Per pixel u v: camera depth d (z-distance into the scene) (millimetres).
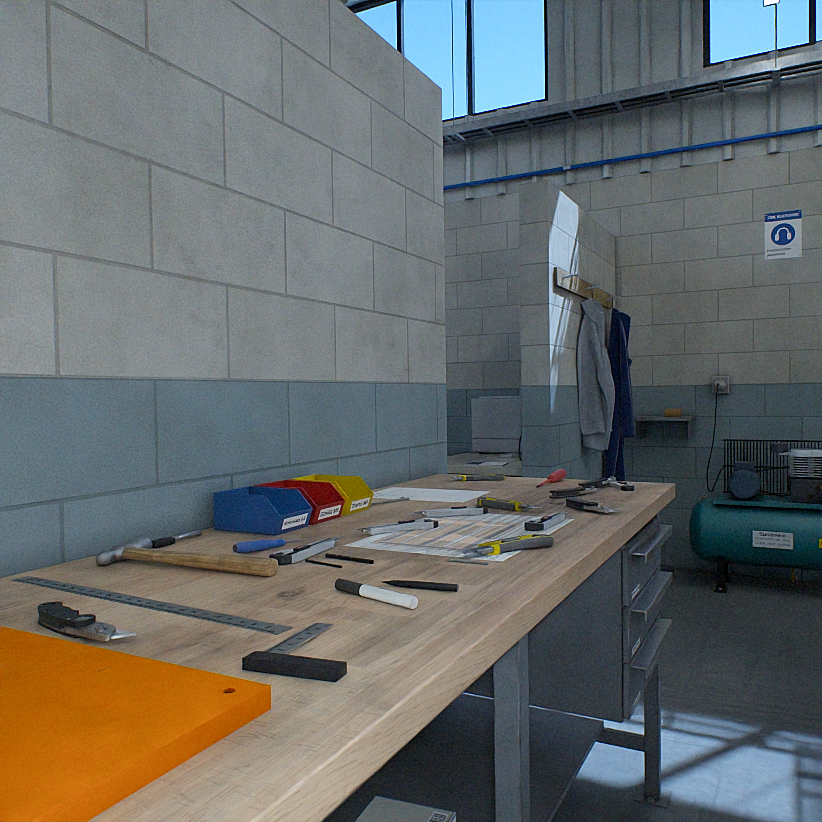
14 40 1099
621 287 4822
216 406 1484
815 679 2889
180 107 1398
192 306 1425
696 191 4588
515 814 1010
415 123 2270
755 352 4457
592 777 2178
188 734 524
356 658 721
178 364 1392
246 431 1565
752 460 4483
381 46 2083
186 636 795
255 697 589
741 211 4471
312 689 646
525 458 3600
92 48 1222
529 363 3576
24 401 1113
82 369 1204
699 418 4619
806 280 4318
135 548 1163
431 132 2371
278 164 1664
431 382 2368
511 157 5153
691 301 4621
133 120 1298
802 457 4053
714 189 4539
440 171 2431
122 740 512
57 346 1163
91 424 1219
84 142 1208
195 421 1431
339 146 1889
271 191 1642
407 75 2224
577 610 1678
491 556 1162
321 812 511
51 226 1154
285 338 1686
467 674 741
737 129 4468
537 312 3549
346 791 540
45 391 1144
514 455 4320
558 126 4988
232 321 1527
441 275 2437
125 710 562
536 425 3568
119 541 1269
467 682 741
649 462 4771
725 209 4512
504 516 1543
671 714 2596
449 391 5433
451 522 1477
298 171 1732
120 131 1273
